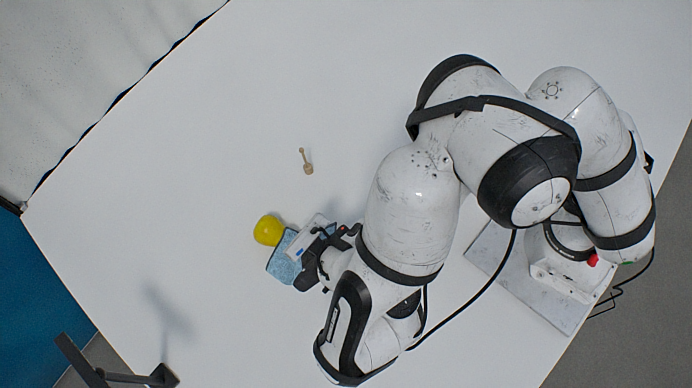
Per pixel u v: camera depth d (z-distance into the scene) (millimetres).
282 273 1038
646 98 1150
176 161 1173
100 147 1209
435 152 514
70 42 1018
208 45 1303
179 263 1075
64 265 1092
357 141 1156
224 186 1138
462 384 938
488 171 451
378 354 724
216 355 994
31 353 1590
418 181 498
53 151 1170
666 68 1183
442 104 510
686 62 1188
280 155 1157
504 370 941
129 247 1098
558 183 436
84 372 684
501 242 1025
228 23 1327
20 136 1041
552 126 456
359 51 1253
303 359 981
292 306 1024
